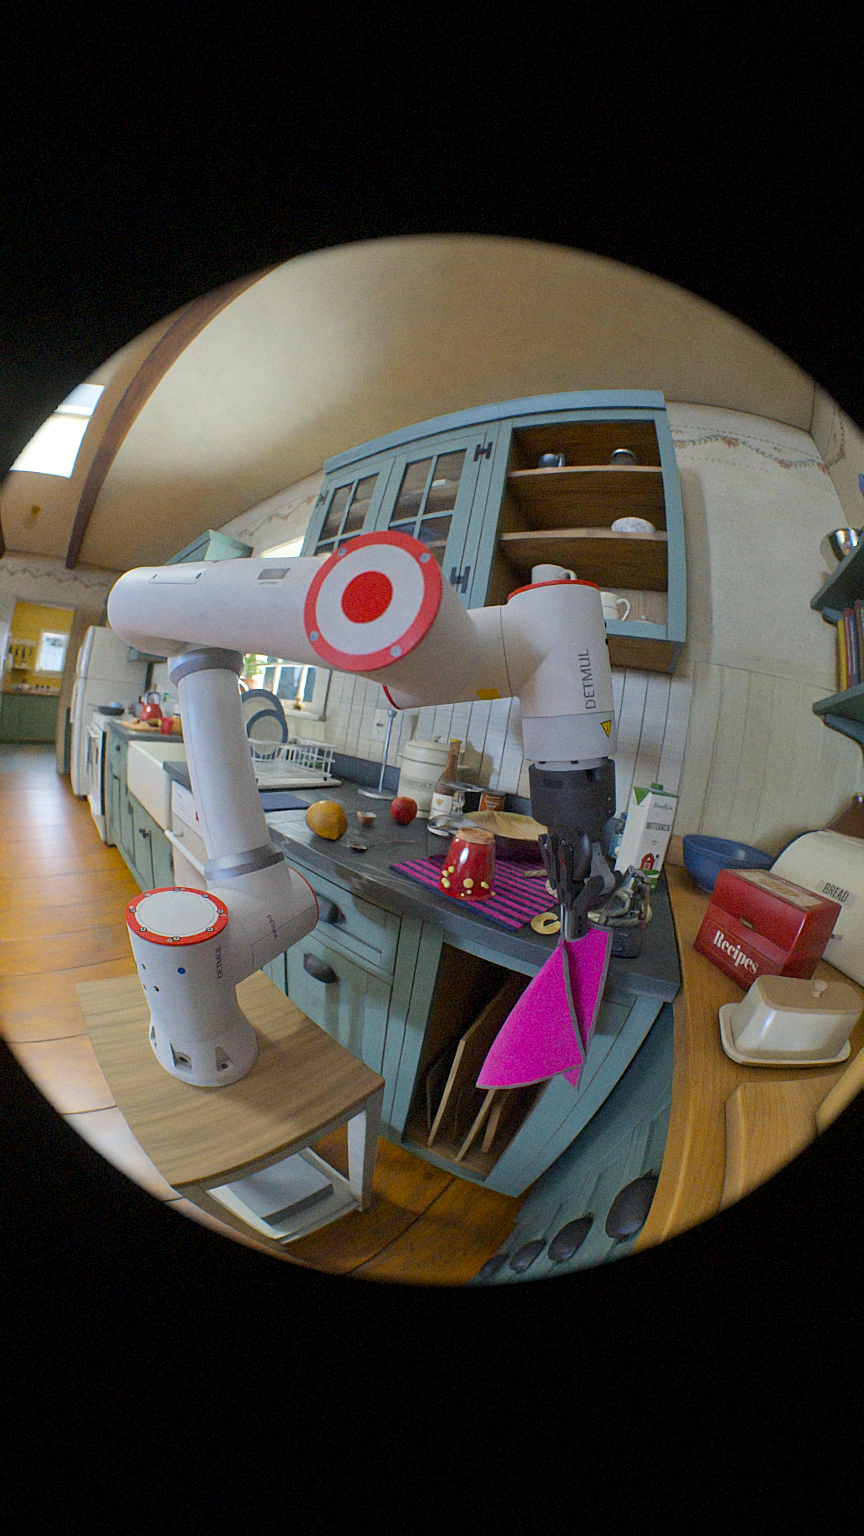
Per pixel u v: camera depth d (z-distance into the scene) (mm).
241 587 205
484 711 1145
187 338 368
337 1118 272
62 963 746
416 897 514
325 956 660
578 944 326
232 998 304
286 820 749
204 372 687
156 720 1696
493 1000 668
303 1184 330
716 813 817
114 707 2205
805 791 682
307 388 982
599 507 846
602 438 741
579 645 252
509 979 751
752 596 747
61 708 2685
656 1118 246
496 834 688
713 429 709
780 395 392
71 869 1375
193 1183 98
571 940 316
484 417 788
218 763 397
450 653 210
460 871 523
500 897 547
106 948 999
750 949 311
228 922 315
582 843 274
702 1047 217
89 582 2623
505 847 695
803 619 667
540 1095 506
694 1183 71
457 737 1190
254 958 338
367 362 855
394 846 726
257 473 1649
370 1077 340
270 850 423
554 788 276
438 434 884
